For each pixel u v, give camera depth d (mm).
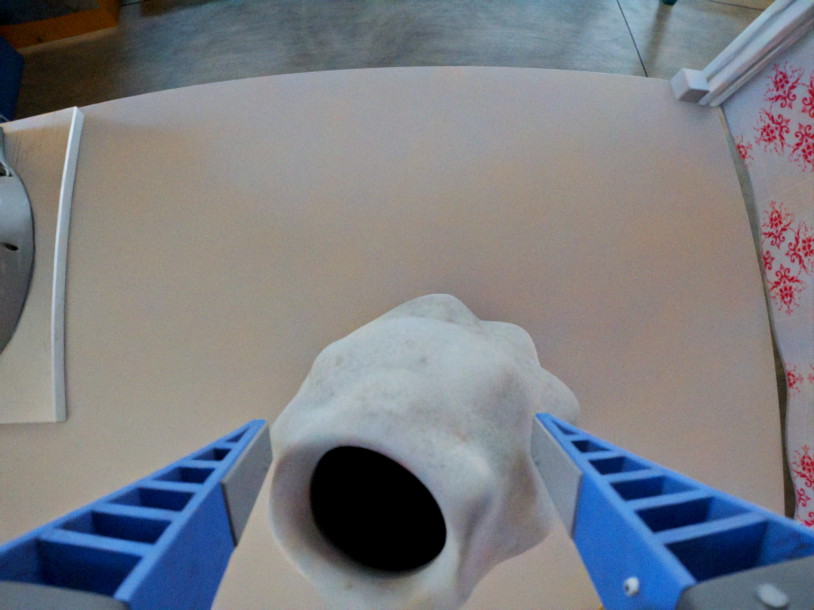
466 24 1360
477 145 402
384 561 172
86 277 355
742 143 420
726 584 55
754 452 380
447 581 112
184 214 371
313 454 130
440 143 400
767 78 365
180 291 361
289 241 375
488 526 120
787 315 380
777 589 51
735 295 403
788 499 1203
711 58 1448
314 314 367
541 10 1399
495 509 124
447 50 1336
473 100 410
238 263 368
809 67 317
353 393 131
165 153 378
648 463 99
